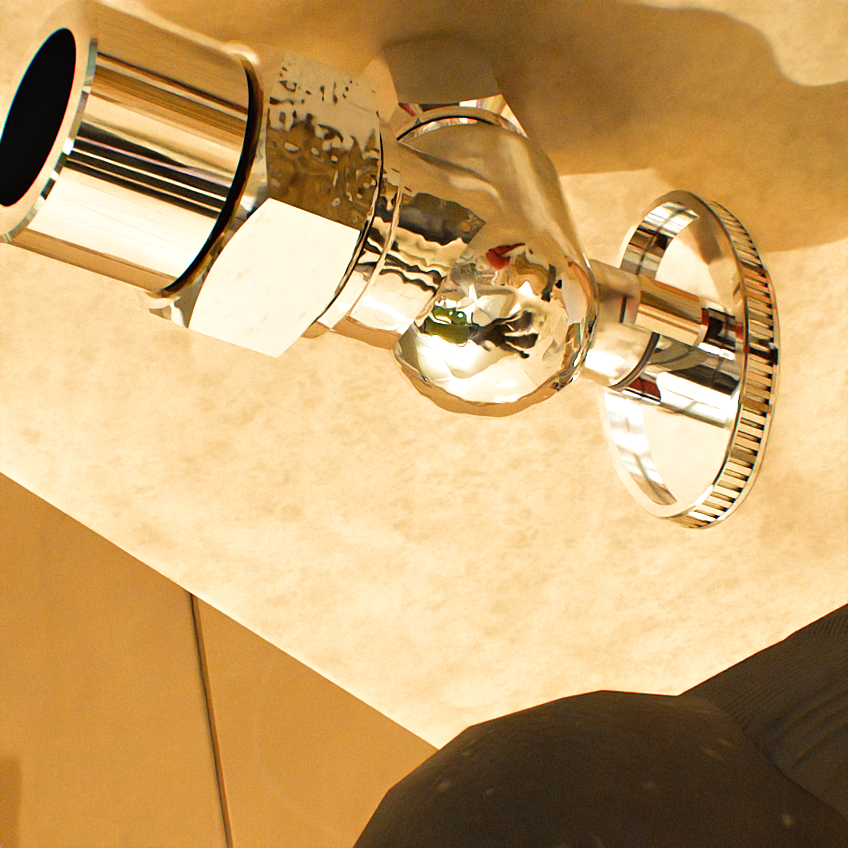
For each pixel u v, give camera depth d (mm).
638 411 227
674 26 229
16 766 802
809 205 250
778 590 297
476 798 75
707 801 74
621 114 236
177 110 184
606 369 214
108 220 185
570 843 72
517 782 75
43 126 198
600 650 299
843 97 240
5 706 824
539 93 232
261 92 189
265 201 185
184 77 186
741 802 74
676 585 292
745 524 286
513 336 198
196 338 247
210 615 775
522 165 209
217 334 193
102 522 265
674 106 237
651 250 233
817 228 252
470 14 224
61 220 184
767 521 286
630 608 294
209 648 767
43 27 195
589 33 228
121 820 750
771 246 253
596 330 205
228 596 278
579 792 74
